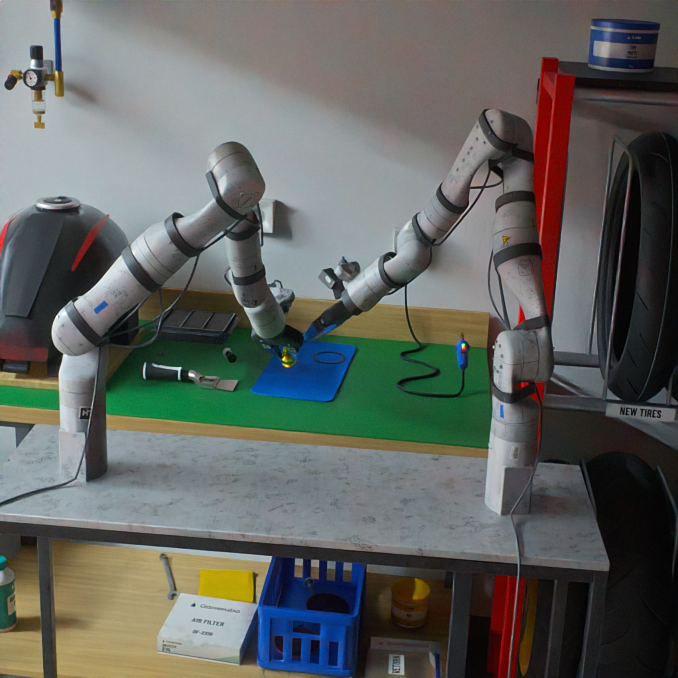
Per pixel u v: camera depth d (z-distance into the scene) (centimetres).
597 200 287.8
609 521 260.9
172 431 246.3
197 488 214.0
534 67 280.0
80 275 266.2
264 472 221.7
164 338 260.8
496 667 296.4
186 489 213.4
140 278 200.4
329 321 240.4
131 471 219.5
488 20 278.0
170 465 222.7
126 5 287.0
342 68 285.4
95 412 212.2
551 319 249.9
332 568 327.5
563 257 293.1
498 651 303.2
